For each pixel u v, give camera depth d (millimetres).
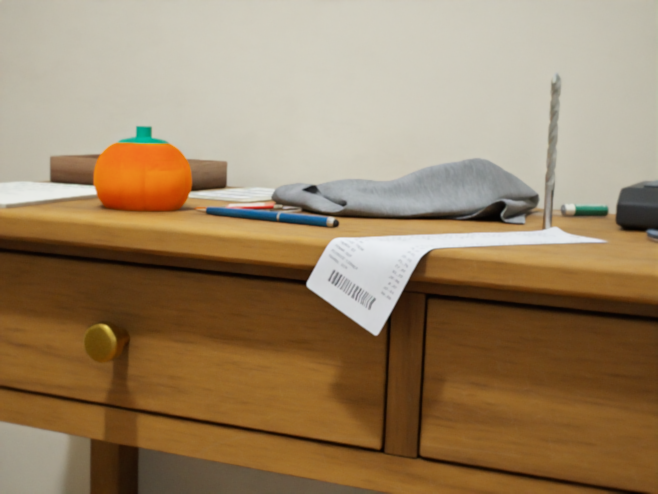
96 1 1252
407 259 690
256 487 1235
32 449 1358
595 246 741
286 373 765
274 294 763
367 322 704
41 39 1288
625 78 1028
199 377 794
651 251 724
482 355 707
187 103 1218
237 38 1185
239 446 789
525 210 1013
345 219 859
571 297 682
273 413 773
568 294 658
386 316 698
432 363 721
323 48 1147
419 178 903
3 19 1307
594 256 685
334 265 712
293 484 1215
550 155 811
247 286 771
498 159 1085
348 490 1189
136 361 815
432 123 1108
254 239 738
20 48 1301
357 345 742
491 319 702
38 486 1360
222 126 1204
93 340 792
